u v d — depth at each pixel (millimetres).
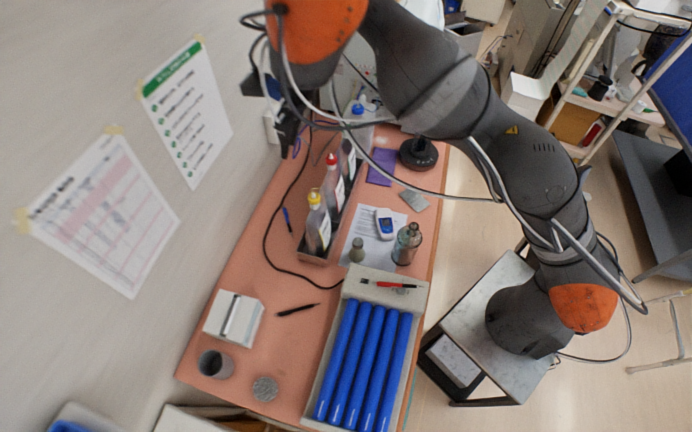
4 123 292
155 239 608
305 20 315
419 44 353
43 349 390
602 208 2203
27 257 347
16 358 356
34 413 392
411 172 1202
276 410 737
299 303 903
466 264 1891
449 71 347
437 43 347
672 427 1361
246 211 1022
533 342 867
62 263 398
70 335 431
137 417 629
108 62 392
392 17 391
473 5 3782
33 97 312
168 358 729
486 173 452
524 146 413
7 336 341
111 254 493
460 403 1279
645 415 1392
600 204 2225
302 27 324
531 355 903
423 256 1006
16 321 348
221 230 888
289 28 328
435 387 1492
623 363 1547
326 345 794
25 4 281
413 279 846
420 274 971
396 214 1091
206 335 831
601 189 2319
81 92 366
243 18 334
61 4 312
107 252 483
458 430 1373
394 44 380
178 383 793
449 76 353
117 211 489
